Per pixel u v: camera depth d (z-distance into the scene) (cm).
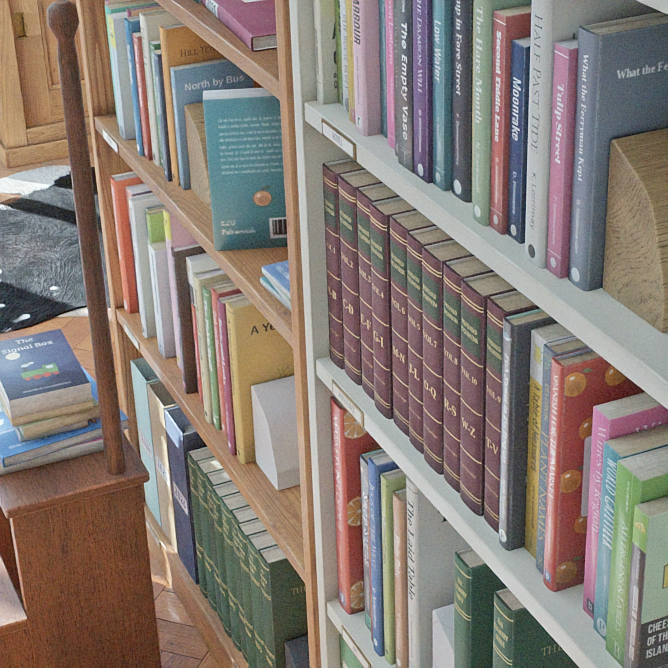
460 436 155.1
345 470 188.8
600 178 123.3
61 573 248.3
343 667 206.2
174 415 266.7
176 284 240.2
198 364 243.3
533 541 148.5
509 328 139.2
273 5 194.8
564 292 127.9
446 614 178.6
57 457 247.6
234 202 208.5
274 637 238.0
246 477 227.8
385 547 182.7
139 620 258.8
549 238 130.0
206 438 239.0
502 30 129.4
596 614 138.7
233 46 187.2
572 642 138.7
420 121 146.7
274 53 184.3
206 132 203.5
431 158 147.4
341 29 161.9
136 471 244.8
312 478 194.9
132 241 267.0
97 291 228.8
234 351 222.0
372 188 167.5
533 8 123.1
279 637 238.4
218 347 230.5
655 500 126.2
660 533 125.5
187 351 245.9
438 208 144.1
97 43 254.0
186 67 222.5
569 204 127.1
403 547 179.6
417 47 143.8
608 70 119.2
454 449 157.4
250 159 205.7
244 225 210.2
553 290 128.3
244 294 223.8
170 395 276.2
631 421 131.1
